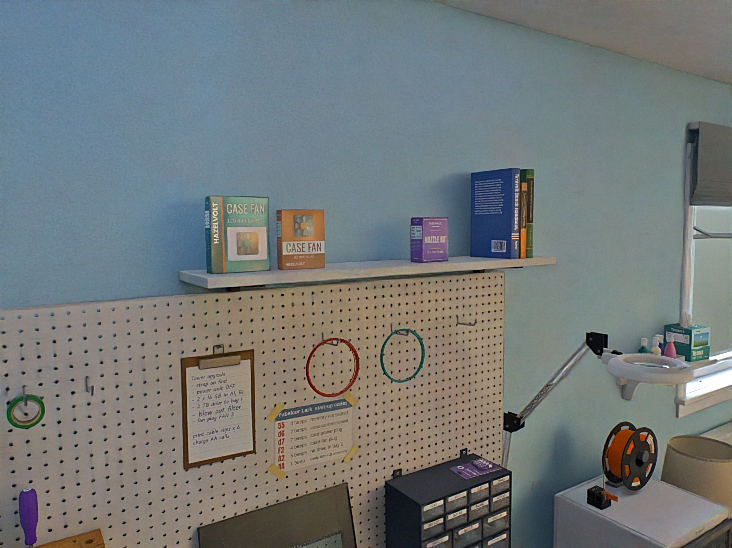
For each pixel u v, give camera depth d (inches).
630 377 45.93
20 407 38.79
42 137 39.20
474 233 60.39
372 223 55.19
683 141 86.23
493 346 64.61
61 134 39.83
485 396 64.45
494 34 62.55
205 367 45.37
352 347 51.38
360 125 53.63
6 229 38.40
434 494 54.15
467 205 62.08
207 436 46.17
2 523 38.67
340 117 52.35
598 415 78.78
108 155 41.61
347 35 52.15
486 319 63.67
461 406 62.43
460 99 60.43
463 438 62.95
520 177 57.21
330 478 53.42
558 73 69.00
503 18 62.47
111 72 41.33
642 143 80.12
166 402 44.32
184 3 43.86
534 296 69.41
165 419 44.37
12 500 38.91
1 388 38.09
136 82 42.33
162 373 43.99
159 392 44.00
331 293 52.05
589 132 73.20
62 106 39.74
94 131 40.98
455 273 61.79
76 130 40.33
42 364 39.35
